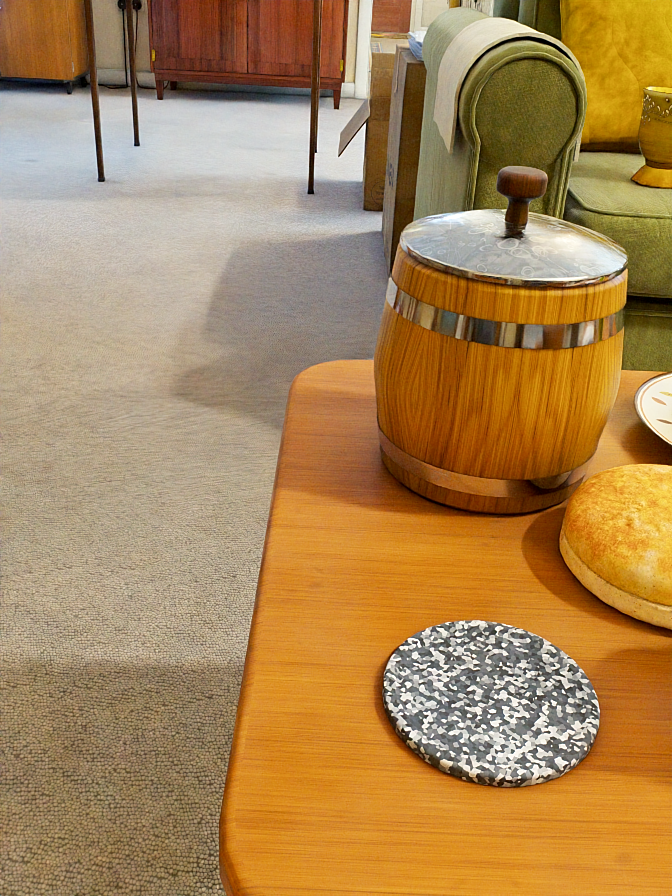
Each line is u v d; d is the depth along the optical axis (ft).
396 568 1.464
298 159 10.953
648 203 3.683
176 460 4.486
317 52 8.724
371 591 1.409
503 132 3.438
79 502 4.111
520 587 1.436
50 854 2.529
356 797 1.064
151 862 2.525
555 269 1.408
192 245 7.649
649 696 1.235
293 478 1.695
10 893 2.417
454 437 1.523
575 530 1.438
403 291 1.522
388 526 1.570
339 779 1.086
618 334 1.520
